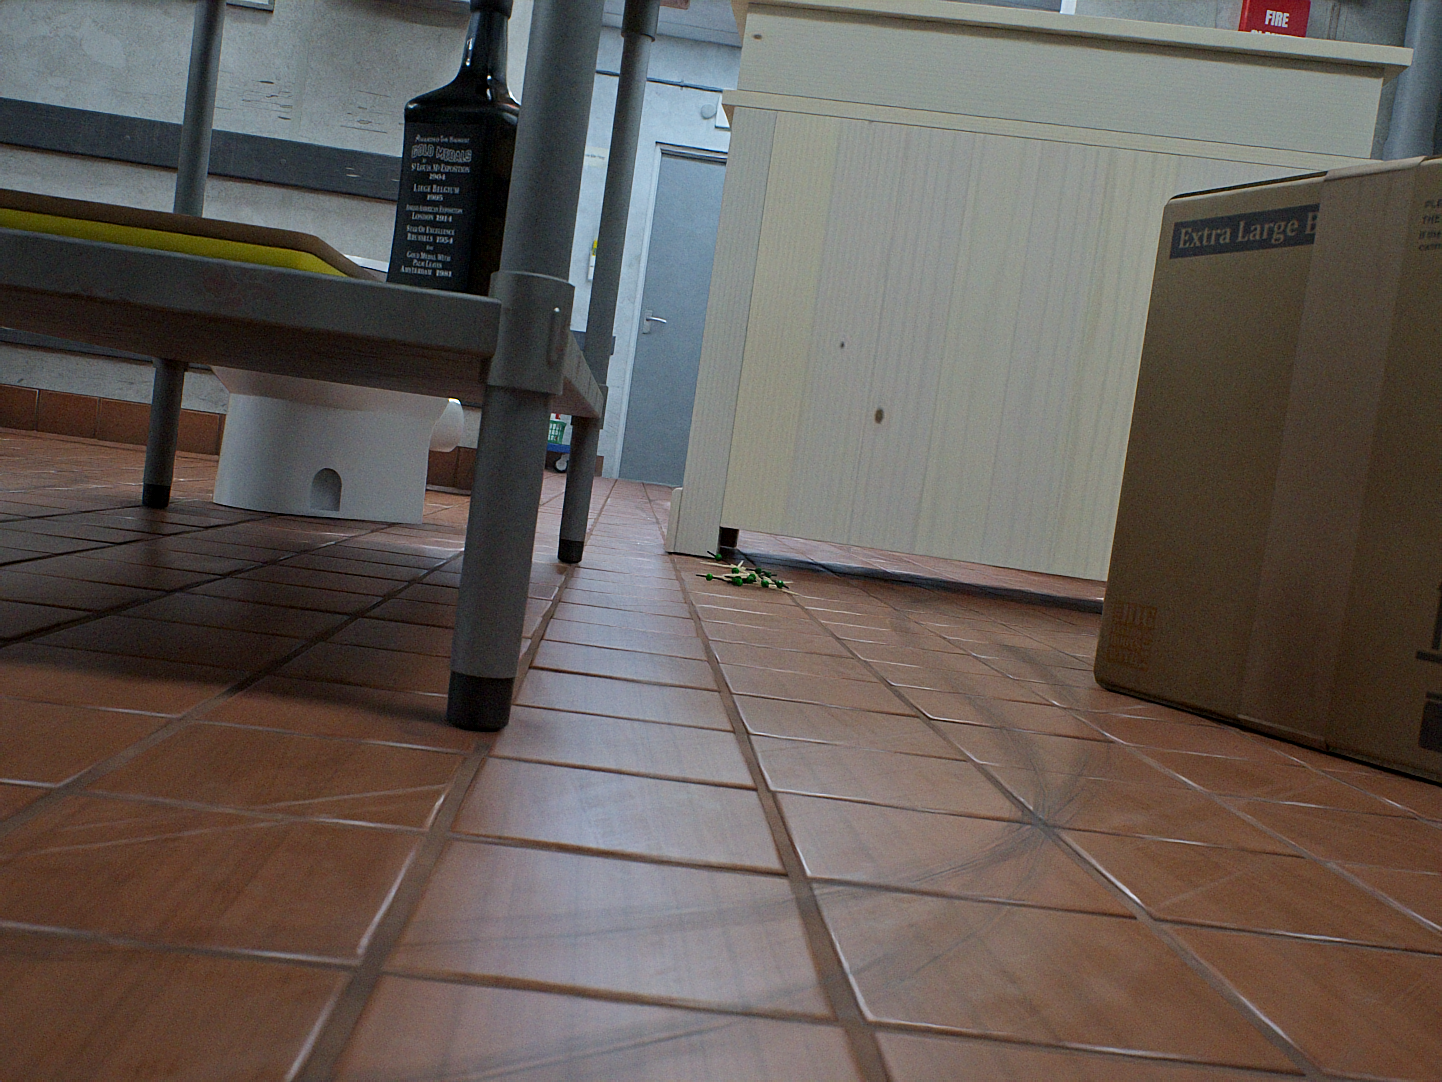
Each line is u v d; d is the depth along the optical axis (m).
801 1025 0.459
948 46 2.533
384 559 1.785
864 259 2.568
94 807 0.589
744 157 2.583
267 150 3.747
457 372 1.081
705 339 2.608
